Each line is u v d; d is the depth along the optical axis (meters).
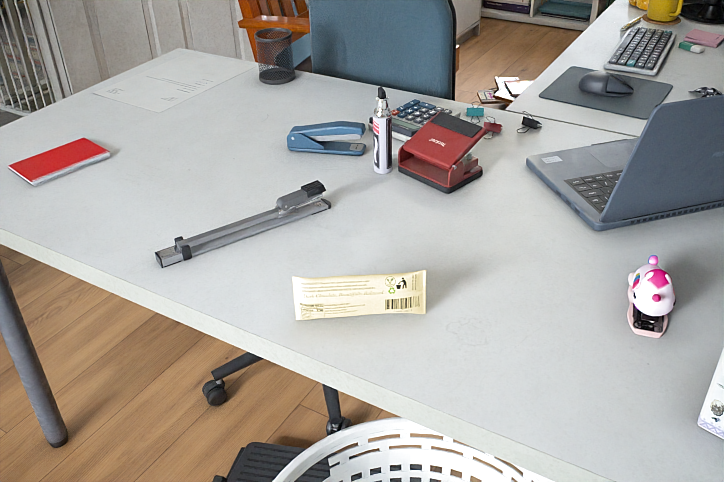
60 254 1.000
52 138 1.322
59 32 2.322
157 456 1.605
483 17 4.286
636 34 1.678
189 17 2.539
